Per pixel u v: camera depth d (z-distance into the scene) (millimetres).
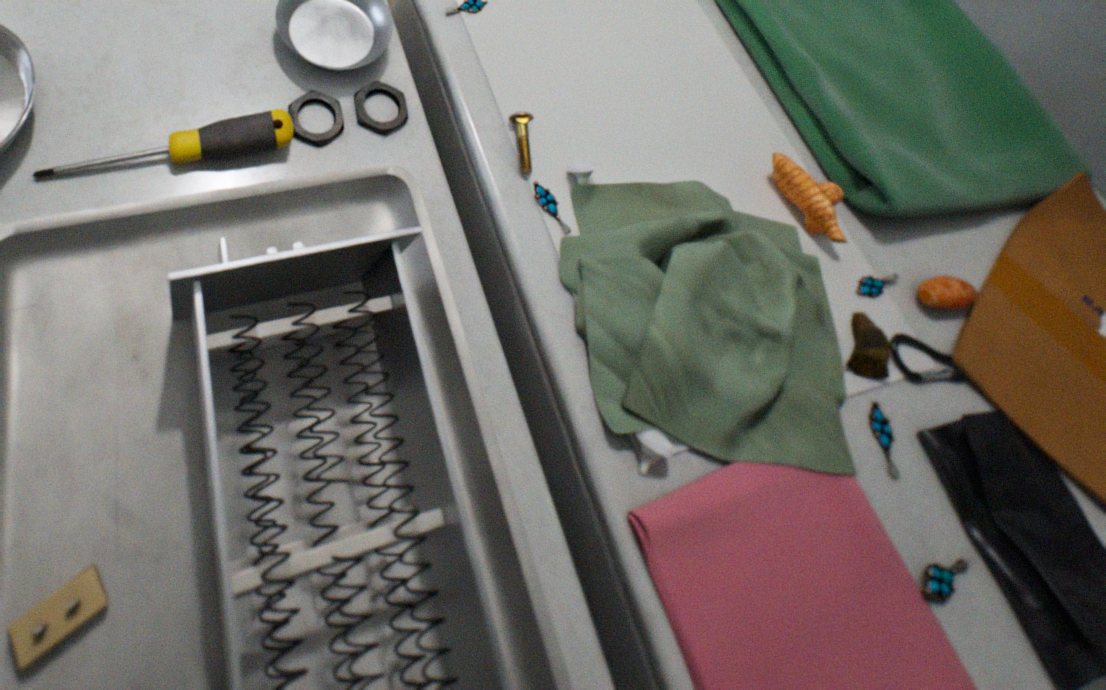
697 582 449
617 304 529
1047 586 478
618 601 464
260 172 570
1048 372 586
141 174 550
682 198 619
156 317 488
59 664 375
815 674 431
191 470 438
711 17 782
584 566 501
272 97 615
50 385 452
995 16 1269
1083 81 1155
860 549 478
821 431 512
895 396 553
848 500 492
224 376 473
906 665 442
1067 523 516
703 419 503
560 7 744
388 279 449
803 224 633
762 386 512
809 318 570
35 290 484
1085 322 623
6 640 377
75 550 405
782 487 490
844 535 481
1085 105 1155
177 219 521
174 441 446
